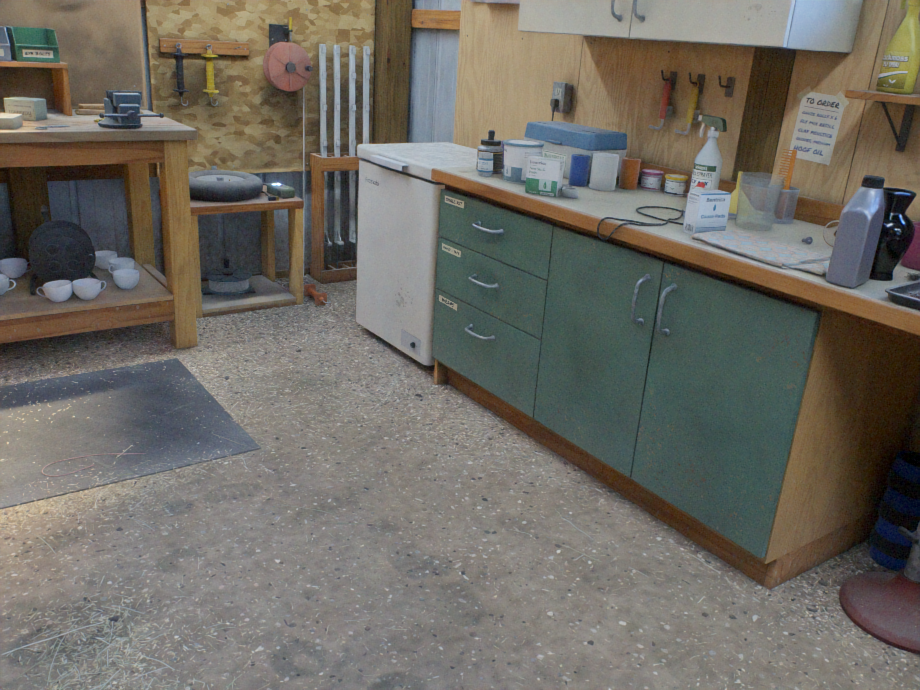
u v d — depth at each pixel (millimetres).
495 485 2599
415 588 2097
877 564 2329
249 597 2023
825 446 2092
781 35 2134
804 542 2204
